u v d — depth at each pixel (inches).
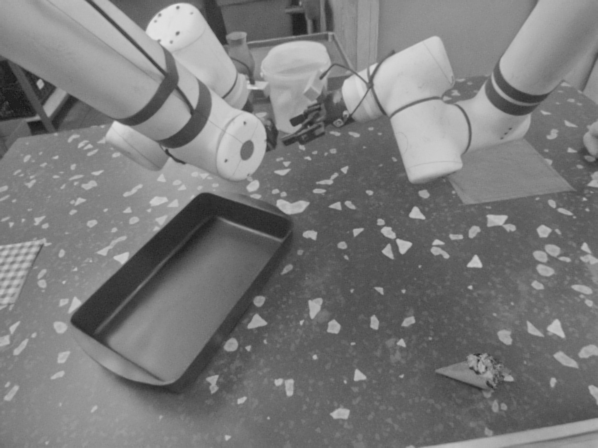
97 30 13.53
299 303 30.11
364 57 77.21
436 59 26.83
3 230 39.58
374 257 32.69
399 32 77.05
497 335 26.74
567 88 49.78
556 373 24.50
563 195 35.88
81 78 14.18
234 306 27.09
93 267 34.74
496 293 29.12
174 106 17.33
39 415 25.54
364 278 31.24
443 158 27.31
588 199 35.22
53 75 13.83
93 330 29.38
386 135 45.55
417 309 28.79
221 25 172.68
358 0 69.91
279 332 28.48
